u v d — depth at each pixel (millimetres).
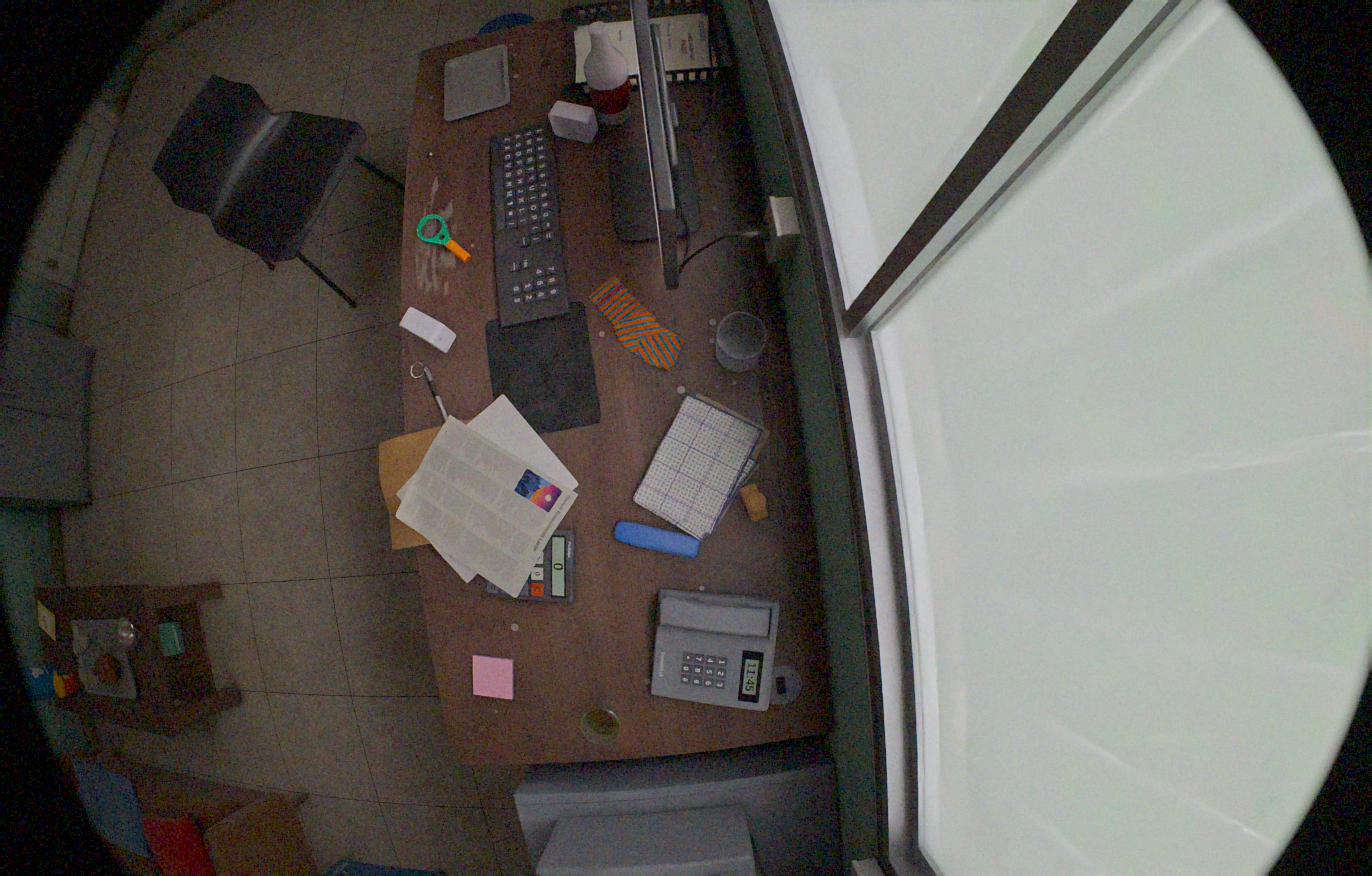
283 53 1979
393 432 1848
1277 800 162
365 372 1862
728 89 1170
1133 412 306
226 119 1271
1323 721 144
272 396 1855
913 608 761
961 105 386
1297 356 168
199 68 1988
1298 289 159
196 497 1827
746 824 988
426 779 1764
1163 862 244
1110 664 341
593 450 1113
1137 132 240
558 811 1081
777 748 1220
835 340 837
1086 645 373
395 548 1100
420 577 1094
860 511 825
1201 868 206
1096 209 301
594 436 1114
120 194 1935
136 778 1391
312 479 1835
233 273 1892
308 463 1839
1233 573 224
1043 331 397
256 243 1411
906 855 763
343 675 1787
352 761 1764
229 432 1846
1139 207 260
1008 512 491
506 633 1088
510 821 1756
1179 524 270
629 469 1110
